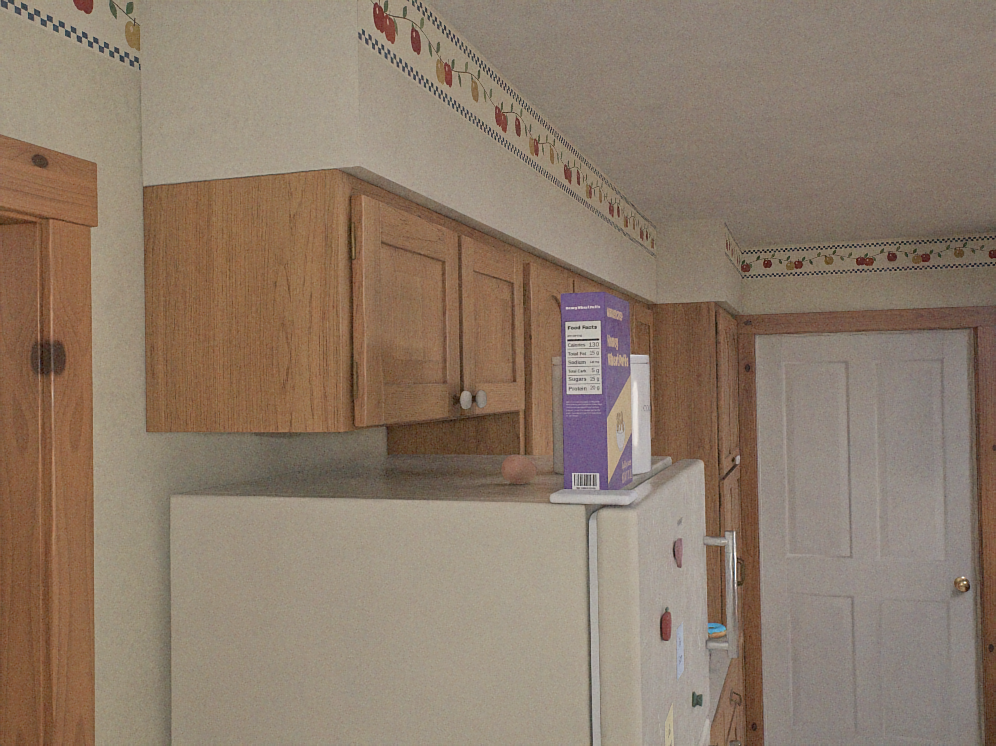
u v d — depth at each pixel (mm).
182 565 1358
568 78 1884
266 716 1313
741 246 4326
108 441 1291
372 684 1264
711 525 3543
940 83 1966
